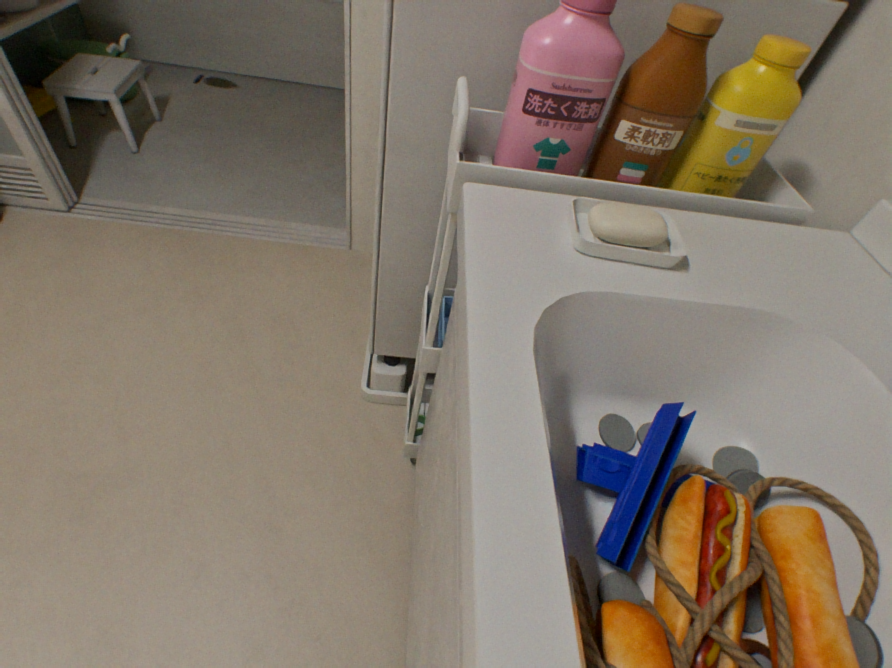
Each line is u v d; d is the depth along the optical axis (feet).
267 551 3.214
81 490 3.321
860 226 1.843
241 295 4.768
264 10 7.523
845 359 1.408
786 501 1.453
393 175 2.570
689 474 1.427
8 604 2.833
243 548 3.207
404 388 4.218
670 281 1.522
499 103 2.267
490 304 1.337
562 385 1.575
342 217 5.874
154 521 3.248
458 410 1.687
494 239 1.550
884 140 1.831
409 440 3.438
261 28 7.716
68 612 2.845
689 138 1.935
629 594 1.245
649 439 1.364
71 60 5.998
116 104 5.787
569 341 1.497
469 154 2.273
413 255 2.988
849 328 1.479
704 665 1.063
